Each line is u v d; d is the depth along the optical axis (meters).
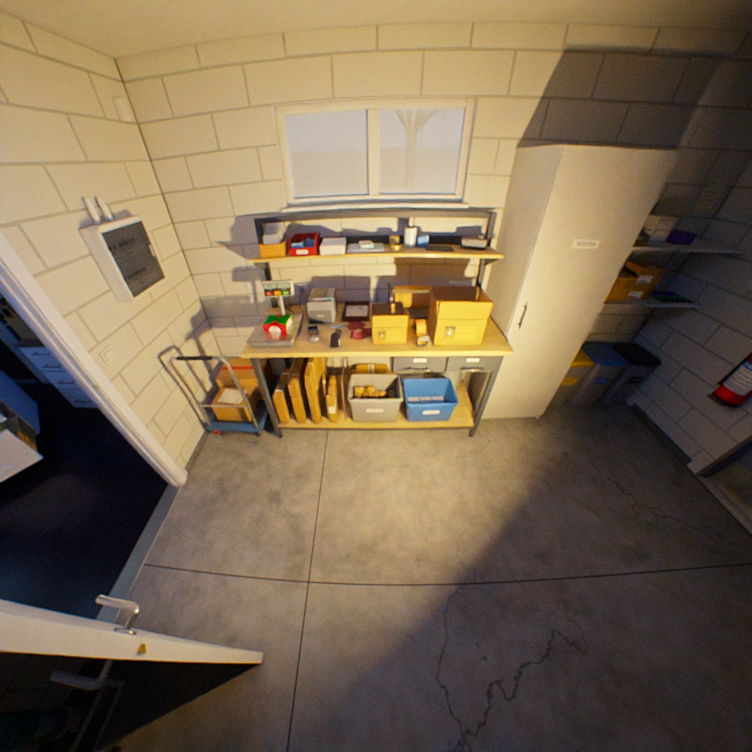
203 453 2.142
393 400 1.968
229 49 1.242
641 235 1.595
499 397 2.105
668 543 1.430
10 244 0.893
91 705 0.985
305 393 2.210
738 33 1.086
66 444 2.210
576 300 1.562
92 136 1.180
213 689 1.071
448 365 1.709
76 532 1.617
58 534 1.602
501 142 1.467
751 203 1.413
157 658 0.565
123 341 1.438
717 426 1.626
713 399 1.533
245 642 1.211
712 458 1.648
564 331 1.704
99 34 1.020
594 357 2.081
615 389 2.219
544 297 1.563
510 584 1.364
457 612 1.285
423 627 1.246
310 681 1.098
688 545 1.409
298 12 1.040
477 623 1.241
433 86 1.324
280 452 2.148
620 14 1.027
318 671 1.126
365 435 2.260
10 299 0.960
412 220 1.784
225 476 1.977
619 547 1.447
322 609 1.325
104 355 1.304
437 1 0.994
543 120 1.384
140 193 1.507
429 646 1.184
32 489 1.857
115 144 1.309
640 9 0.982
